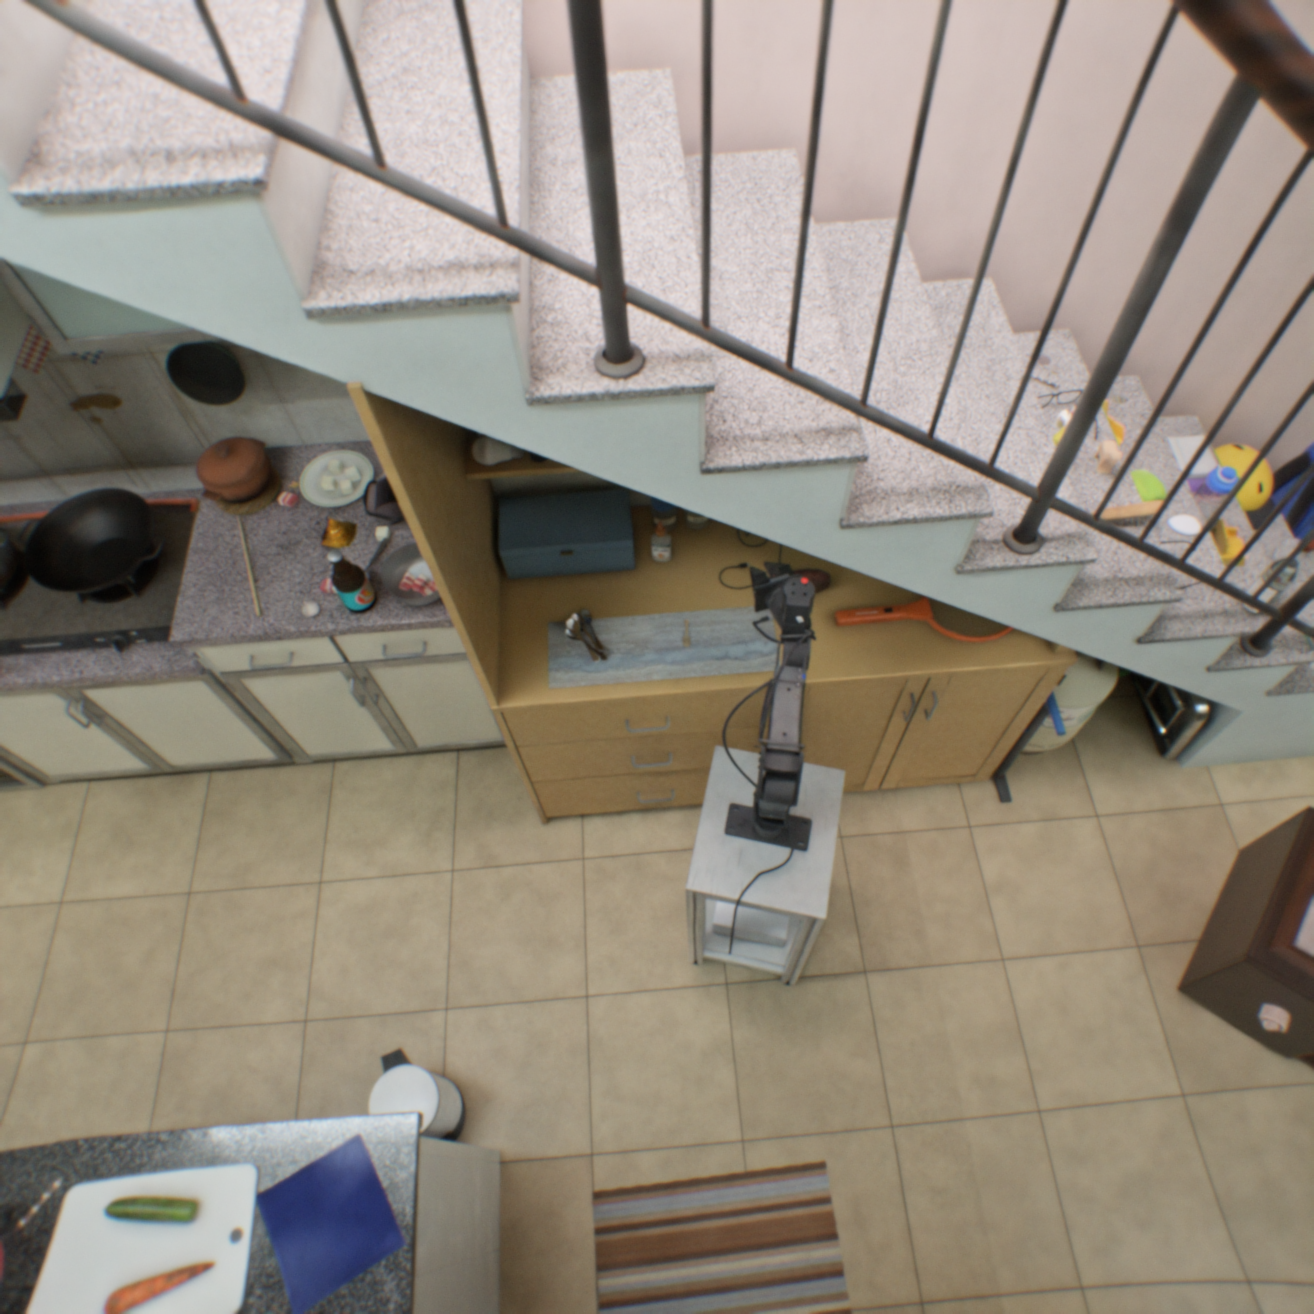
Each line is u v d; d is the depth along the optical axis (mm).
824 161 2005
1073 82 1891
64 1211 1674
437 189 1123
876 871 2811
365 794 2971
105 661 2426
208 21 938
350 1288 1610
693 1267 2313
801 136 1952
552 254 1203
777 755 1685
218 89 993
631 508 2476
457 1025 2618
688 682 2208
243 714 2662
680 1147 2454
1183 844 2832
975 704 2407
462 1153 2061
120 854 2887
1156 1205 2360
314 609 2291
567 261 1214
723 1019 2611
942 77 1864
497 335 1262
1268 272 2353
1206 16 999
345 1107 2517
